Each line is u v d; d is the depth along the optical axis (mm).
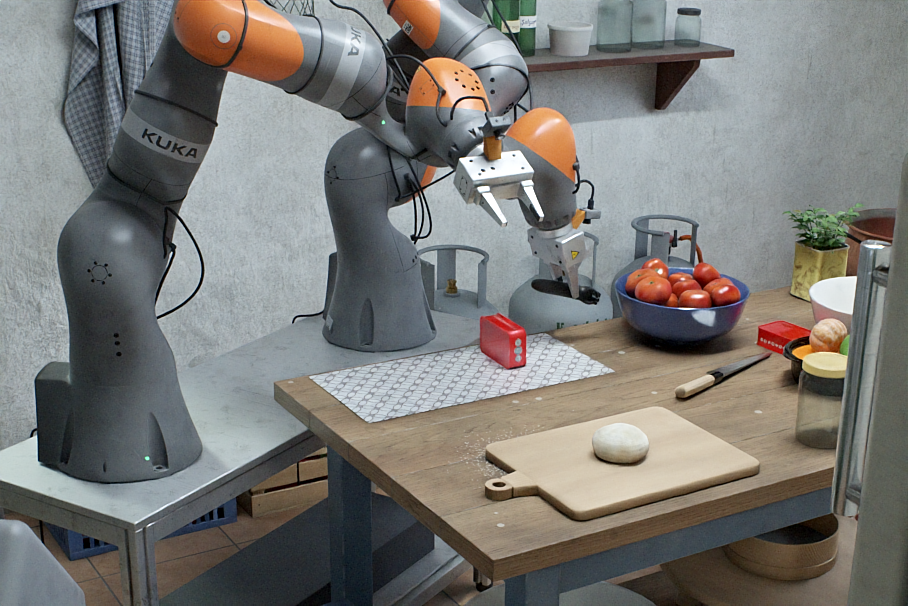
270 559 3005
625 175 4412
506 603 2142
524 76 2636
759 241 4805
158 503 2334
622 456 2228
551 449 2284
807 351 2649
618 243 4485
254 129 3717
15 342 3560
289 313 3945
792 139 4733
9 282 3504
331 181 2912
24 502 2387
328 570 2970
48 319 3586
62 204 3511
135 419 2391
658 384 2603
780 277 4913
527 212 2632
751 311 3002
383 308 2995
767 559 2767
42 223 3500
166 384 2423
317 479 3856
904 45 4869
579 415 2459
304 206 3864
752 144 4647
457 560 3259
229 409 2701
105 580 3403
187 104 2247
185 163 2280
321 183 3869
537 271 4352
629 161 4403
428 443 2331
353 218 2922
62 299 3589
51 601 1936
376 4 3786
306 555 3026
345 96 2296
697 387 2548
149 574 2327
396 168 2909
